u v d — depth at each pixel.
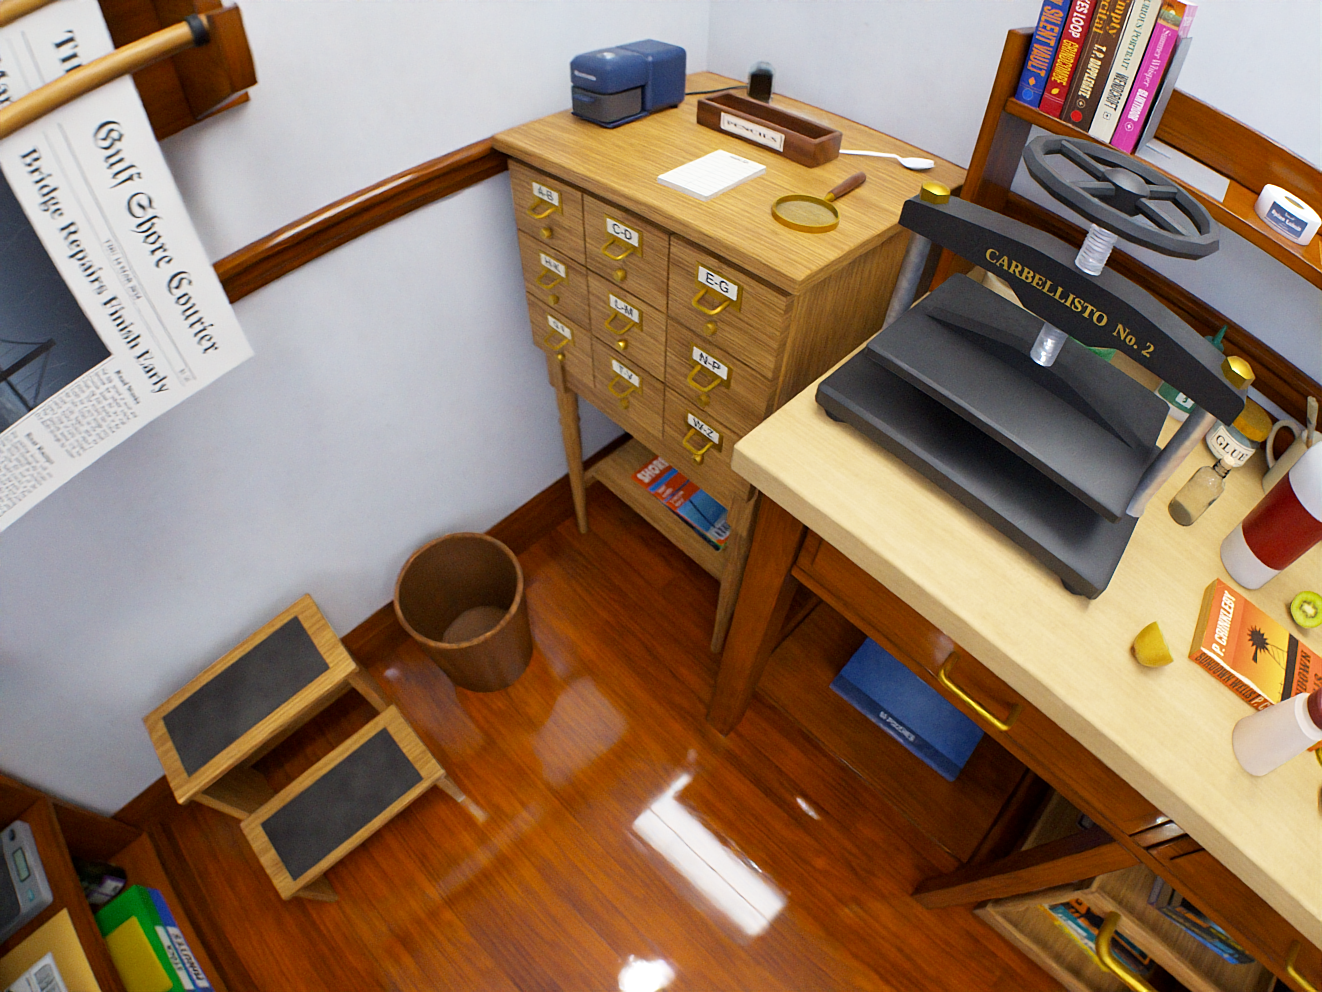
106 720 0.942
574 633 1.525
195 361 0.536
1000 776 1.116
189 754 0.907
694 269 0.749
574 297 0.982
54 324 0.408
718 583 1.608
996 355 0.609
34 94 0.295
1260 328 0.646
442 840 1.231
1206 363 0.434
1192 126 0.553
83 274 0.407
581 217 0.846
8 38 0.287
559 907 1.160
